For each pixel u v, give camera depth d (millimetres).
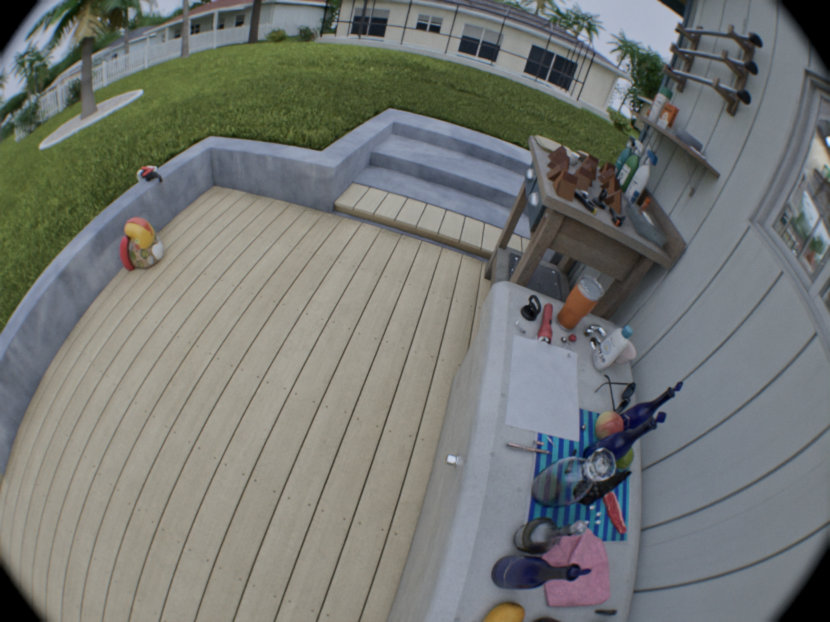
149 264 1428
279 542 845
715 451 464
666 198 955
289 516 920
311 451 1105
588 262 1043
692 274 756
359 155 2173
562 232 998
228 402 1141
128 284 1359
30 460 509
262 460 1032
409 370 1427
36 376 756
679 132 701
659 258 864
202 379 1170
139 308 1289
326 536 904
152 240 1367
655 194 1041
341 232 1960
